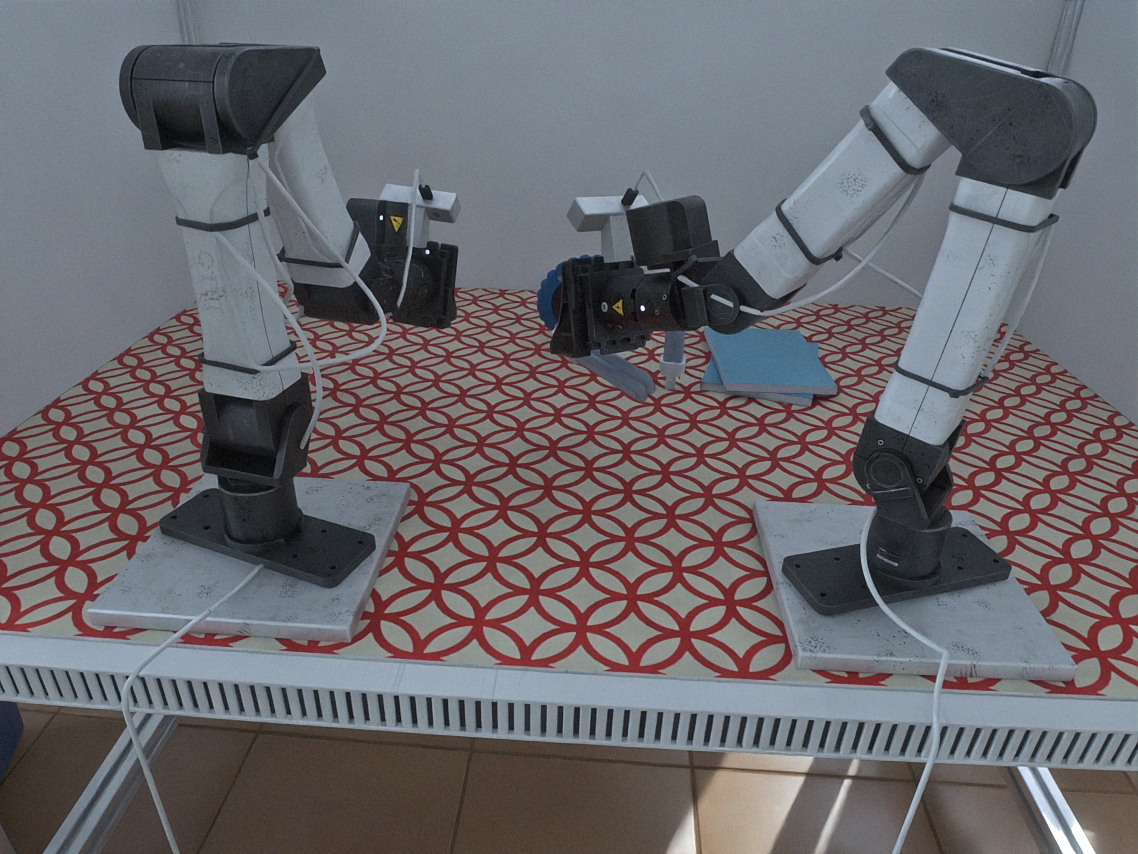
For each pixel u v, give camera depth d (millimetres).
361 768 1367
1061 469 894
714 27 1206
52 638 617
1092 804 1328
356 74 1267
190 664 598
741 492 834
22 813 1262
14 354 911
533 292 1415
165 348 1144
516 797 1325
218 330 607
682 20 1204
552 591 683
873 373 1128
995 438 959
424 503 800
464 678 595
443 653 613
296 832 1254
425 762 1383
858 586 656
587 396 1034
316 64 599
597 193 1336
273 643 617
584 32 1220
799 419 991
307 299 751
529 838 1258
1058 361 1180
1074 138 461
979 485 858
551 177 1328
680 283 709
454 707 586
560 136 1296
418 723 597
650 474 862
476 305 1344
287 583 656
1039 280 1241
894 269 1368
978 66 479
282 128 598
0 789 1299
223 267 570
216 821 1266
